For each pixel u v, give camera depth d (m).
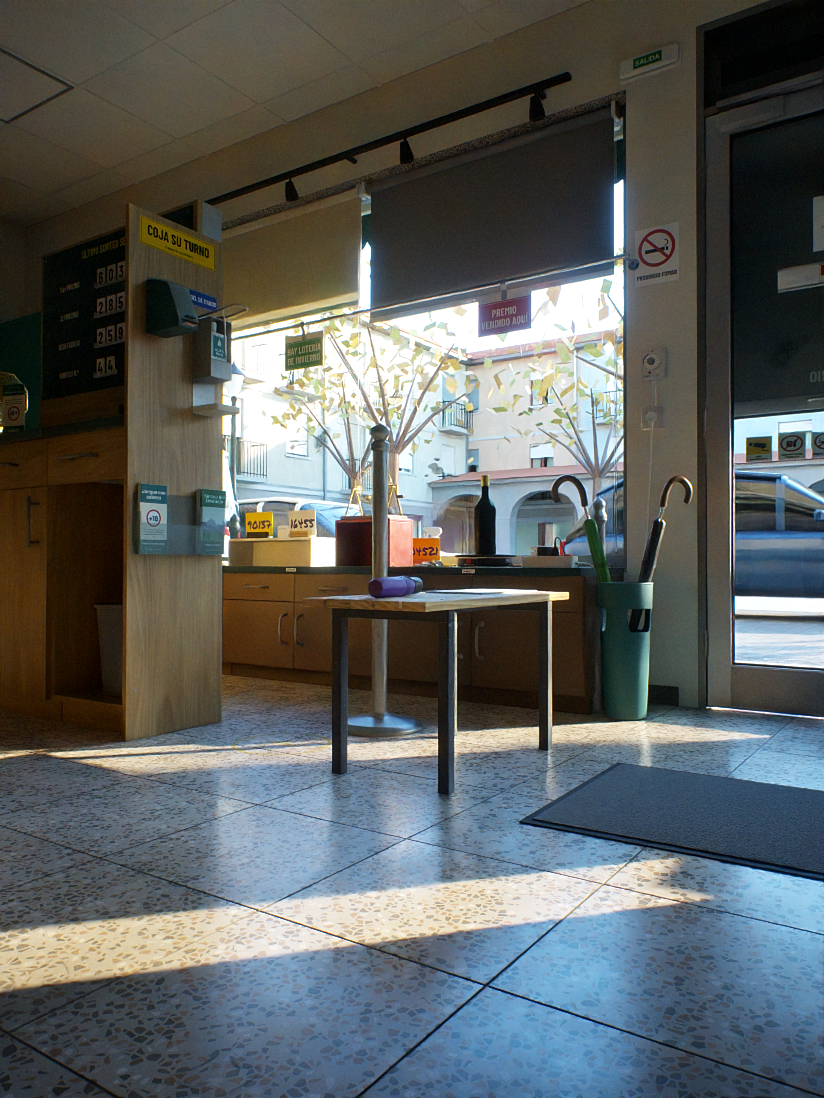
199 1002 1.003
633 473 3.201
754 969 1.087
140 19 3.435
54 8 3.368
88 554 2.830
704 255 3.061
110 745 2.410
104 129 4.308
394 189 3.968
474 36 3.542
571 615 2.881
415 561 3.643
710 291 3.047
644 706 2.817
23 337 4.527
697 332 3.071
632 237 3.216
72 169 4.748
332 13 3.395
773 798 1.854
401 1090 0.837
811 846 1.540
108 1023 0.957
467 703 3.141
